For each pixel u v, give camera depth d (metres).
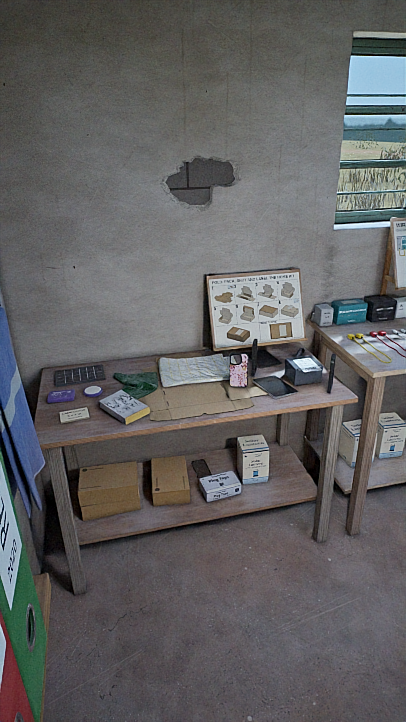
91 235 1.901
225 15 1.696
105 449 2.343
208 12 1.680
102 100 1.715
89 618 1.843
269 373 2.002
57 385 1.918
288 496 2.157
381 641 1.745
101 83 1.692
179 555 2.114
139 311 2.084
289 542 2.172
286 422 2.445
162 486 2.114
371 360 1.874
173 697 1.581
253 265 2.123
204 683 1.620
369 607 1.870
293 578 1.997
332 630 1.786
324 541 2.175
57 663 1.688
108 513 2.054
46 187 1.789
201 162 1.901
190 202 1.956
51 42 1.607
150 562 2.081
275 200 2.023
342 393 1.841
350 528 2.189
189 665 1.676
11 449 1.124
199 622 1.822
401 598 1.904
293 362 1.924
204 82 1.770
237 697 1.579
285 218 2.067
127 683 1.623
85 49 1.638
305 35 1.784
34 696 0.352
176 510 2.087
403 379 2.619
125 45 1.661
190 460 2.404
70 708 1.555
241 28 1.725
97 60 1.660
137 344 2.147
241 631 1.788
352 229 2.165
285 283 2.130
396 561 2.068
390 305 2.226
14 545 0.342
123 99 1.730
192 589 1.955
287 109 1.881
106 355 2.133
